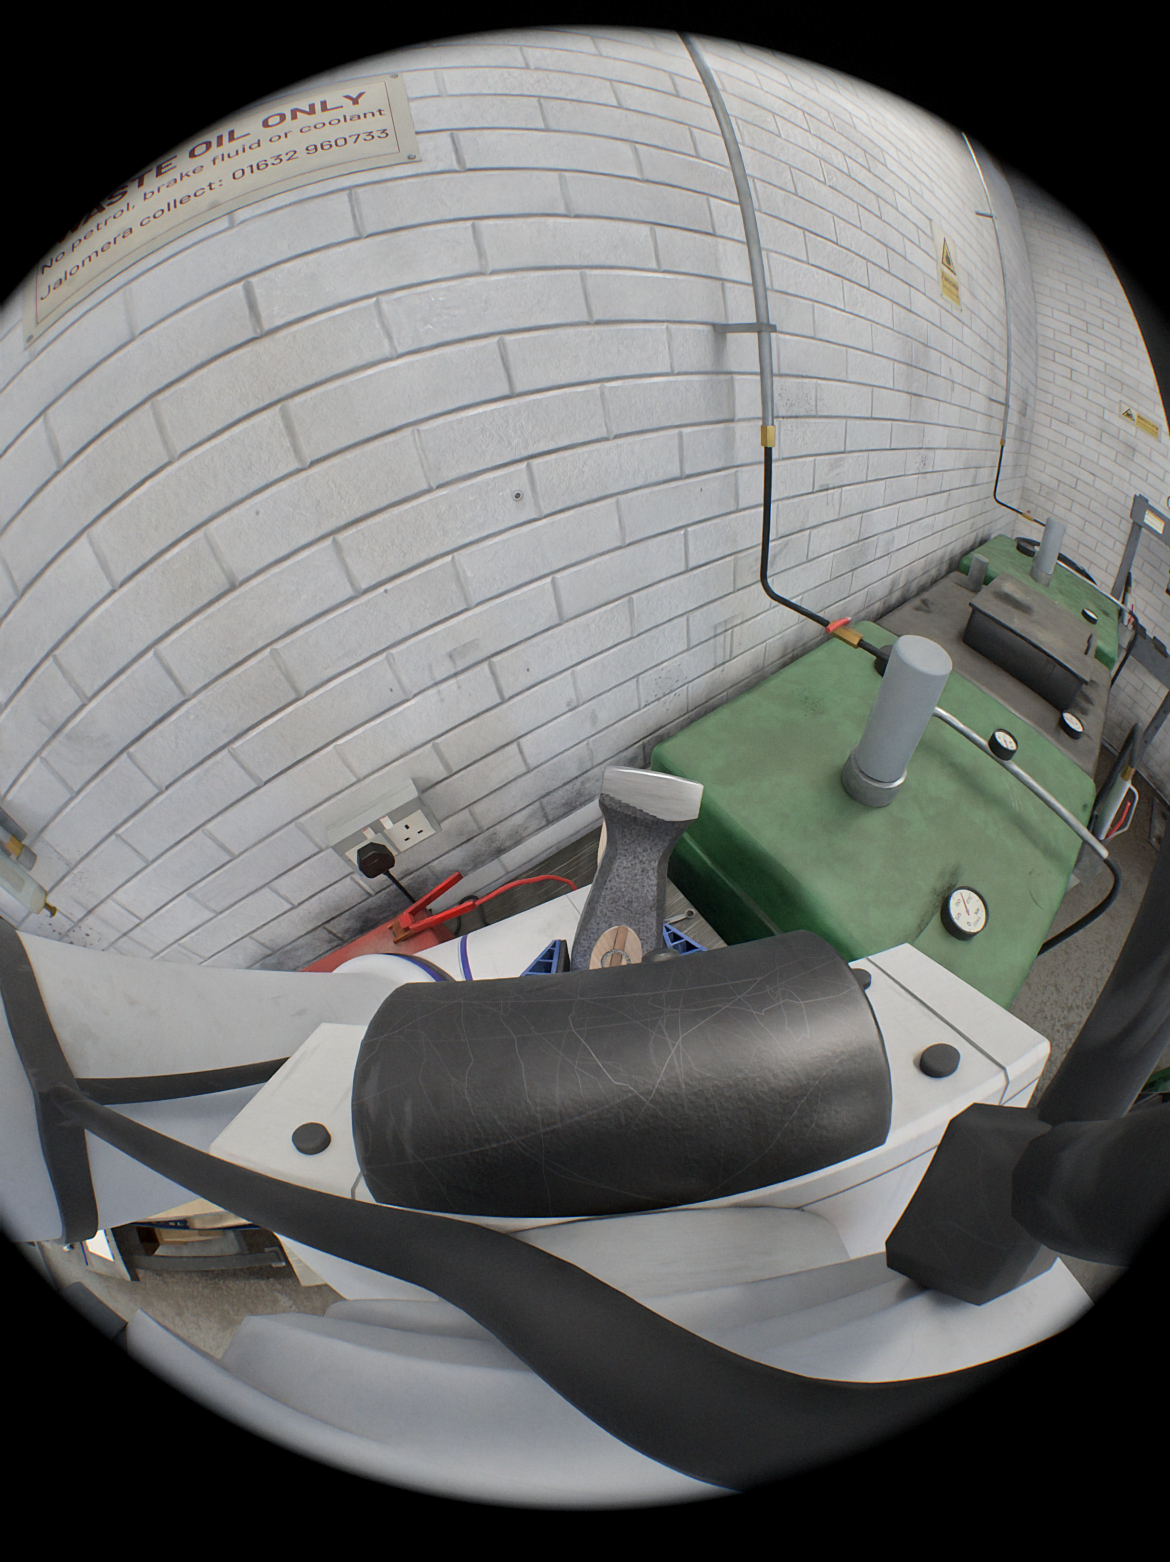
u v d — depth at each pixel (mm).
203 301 138
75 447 144
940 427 748
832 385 532
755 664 901
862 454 676
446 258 229
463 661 547
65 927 352
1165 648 866
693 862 840
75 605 229
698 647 771
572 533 514
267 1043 125
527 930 388
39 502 143
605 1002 50
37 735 248
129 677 309
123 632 282
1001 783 581
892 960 69
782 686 820
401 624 472
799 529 720
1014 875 476
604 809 128
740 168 158
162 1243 435
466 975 362
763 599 787
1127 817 1243
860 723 727
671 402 452
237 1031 114
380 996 247
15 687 206
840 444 632
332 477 334
